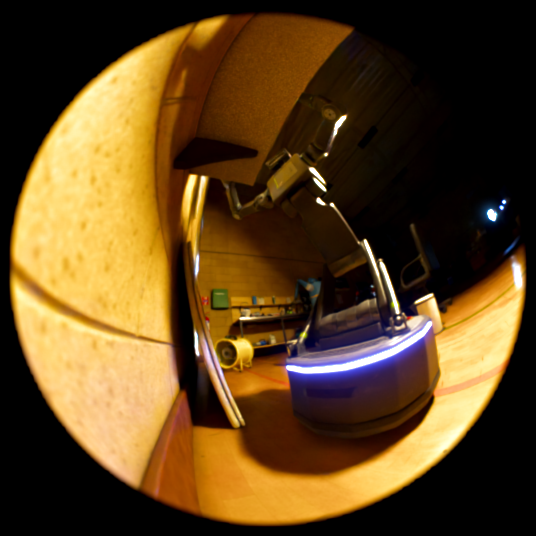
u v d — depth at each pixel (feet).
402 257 38.367
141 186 0.436
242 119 1.027
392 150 16.326
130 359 0.375
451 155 10.618
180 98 0.371
